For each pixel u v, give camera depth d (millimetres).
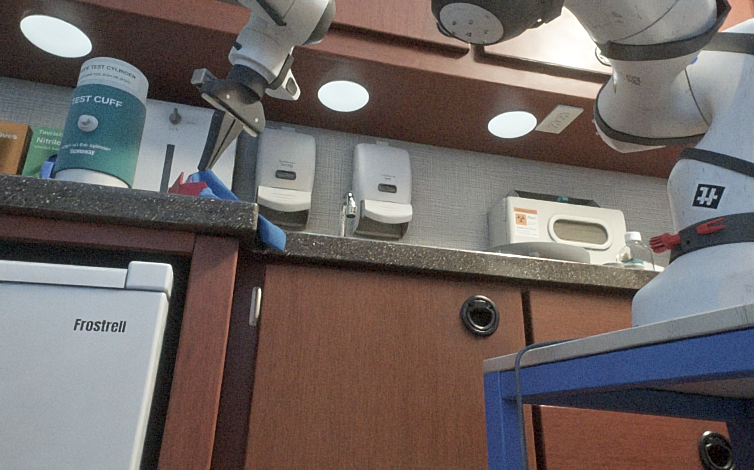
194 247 765
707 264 587
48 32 1211
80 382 635
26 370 627
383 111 1484
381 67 1318
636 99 708
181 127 1340
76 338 649
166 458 672
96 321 659
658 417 929
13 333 636
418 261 905
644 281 1002
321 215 1476
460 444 833
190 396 700
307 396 801
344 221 1373
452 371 867
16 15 1205
